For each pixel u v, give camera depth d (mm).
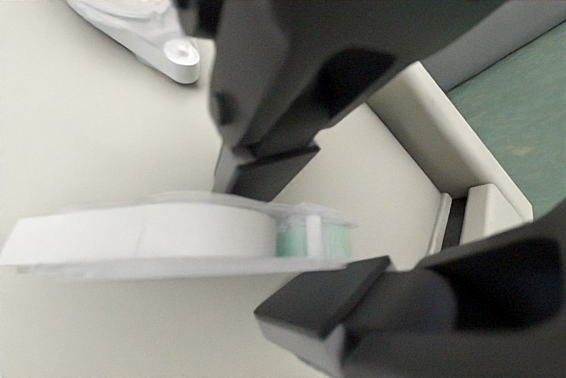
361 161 117
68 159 58
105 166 61
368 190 112
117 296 54
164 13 76
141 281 57
